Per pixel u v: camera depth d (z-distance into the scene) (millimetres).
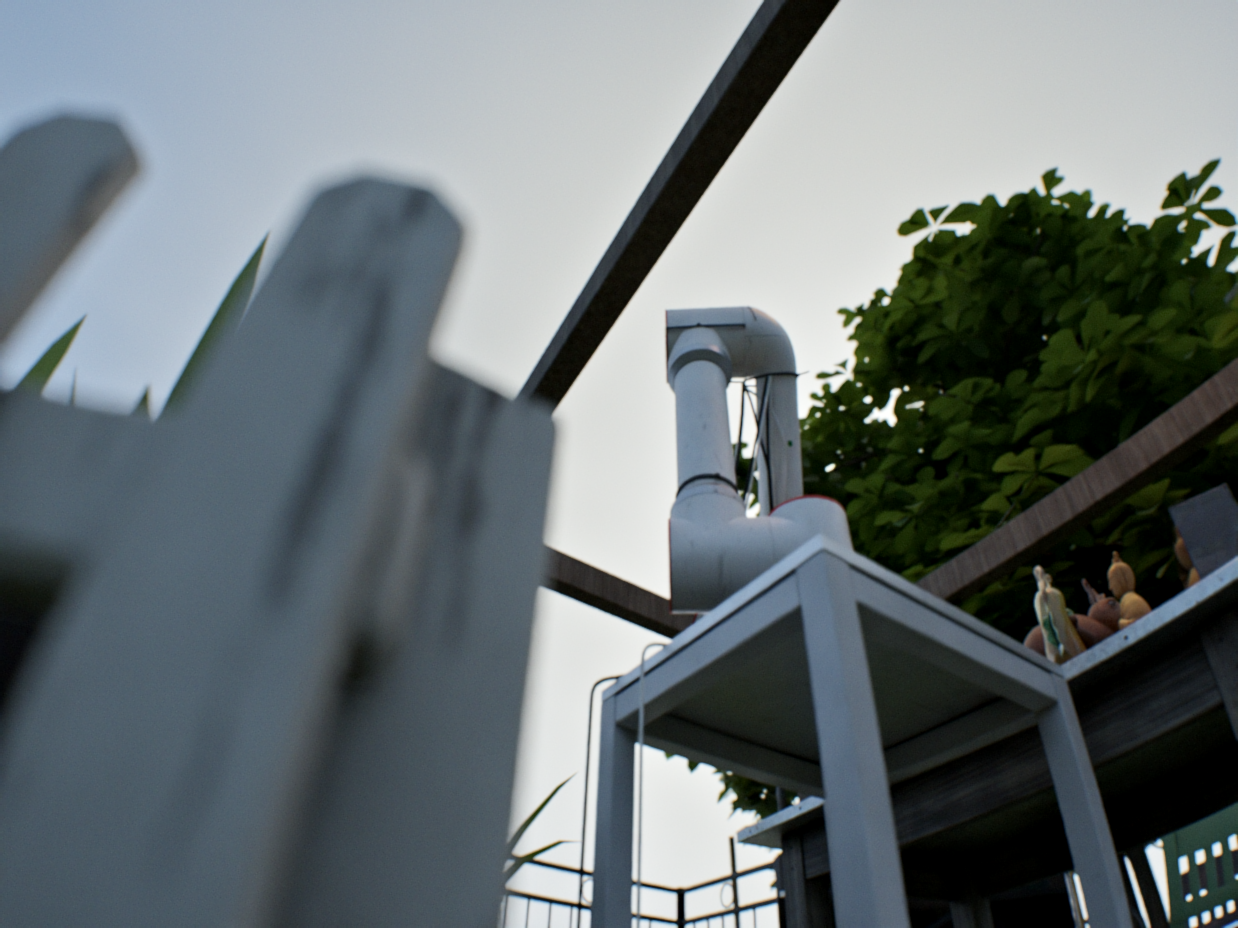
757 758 900
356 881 114
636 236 1598
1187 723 676
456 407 182
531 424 194
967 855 1360
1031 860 1240
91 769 84
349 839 117
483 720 143
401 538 133
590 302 1736
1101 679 776
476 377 192
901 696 797
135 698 91
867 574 618
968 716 823
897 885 444
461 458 174
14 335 133
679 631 2913
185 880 80
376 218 166
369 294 150
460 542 162
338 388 132
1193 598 661
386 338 143
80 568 114
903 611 623
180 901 78
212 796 86
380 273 155
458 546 161
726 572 866
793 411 1153
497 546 167
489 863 128
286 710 95
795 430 1150
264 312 140
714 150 1445
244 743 91
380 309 148
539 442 192
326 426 126
